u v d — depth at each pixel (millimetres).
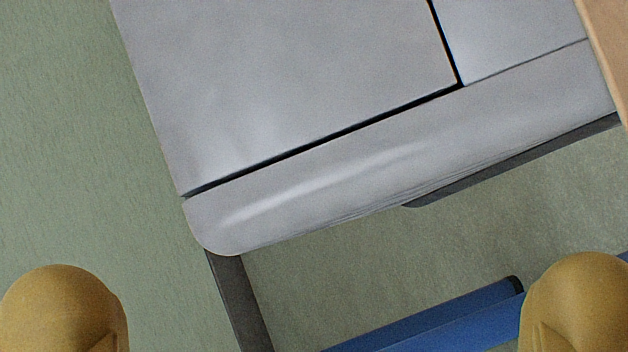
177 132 954
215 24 942
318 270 3021
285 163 932
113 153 3339
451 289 2550
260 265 3292
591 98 878
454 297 2548
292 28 927
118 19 973
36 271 236
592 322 232
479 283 2458
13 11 3324
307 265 3063
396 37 907
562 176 2153
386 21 908
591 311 232
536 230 2257
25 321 232
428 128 904
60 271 235
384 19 909
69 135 3313
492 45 889
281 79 931
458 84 1255
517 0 884
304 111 927
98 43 3376
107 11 3398
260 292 3340
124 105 3369
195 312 3331
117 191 3325
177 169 960
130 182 3339
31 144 3280
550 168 2175
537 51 881
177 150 956
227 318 3353
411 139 907
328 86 922
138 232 3323
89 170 3313
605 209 2083
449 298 2565
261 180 938
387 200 993
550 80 880
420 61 903
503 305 1568
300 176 930
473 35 893
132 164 3348
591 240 2136
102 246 3290
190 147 951
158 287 3314
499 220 2344
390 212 2666
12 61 3302
